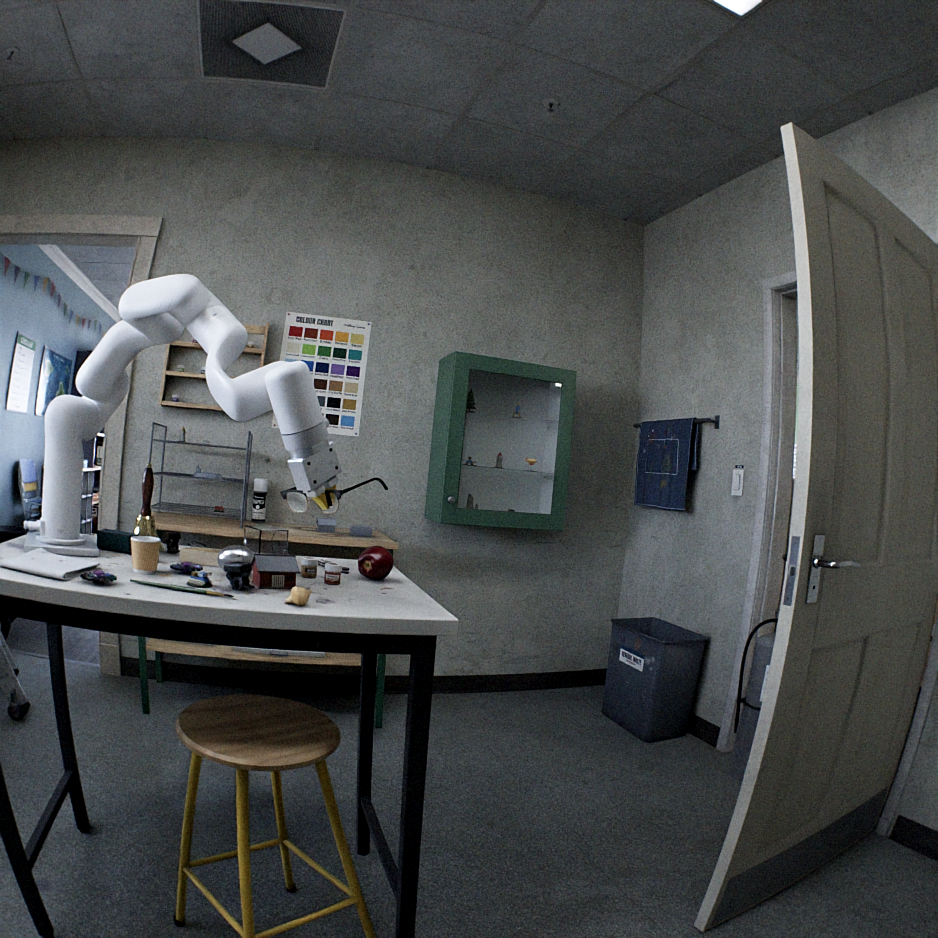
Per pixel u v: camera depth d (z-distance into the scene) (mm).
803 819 1251
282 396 910
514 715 2791
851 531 1225
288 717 1073
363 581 1252
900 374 1325
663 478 2963
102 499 2442
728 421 2646
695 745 2443
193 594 920
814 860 1306
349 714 2587
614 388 3334
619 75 1949
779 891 1255
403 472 2950
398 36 1816
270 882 1258
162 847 1276
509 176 2979
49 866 984
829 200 1210
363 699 1484
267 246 2698
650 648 2555
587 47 1798
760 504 2384
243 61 1994
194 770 985
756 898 1197
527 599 3179
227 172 2606
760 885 1194
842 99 1695
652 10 1514
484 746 2397
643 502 3073
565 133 2469
